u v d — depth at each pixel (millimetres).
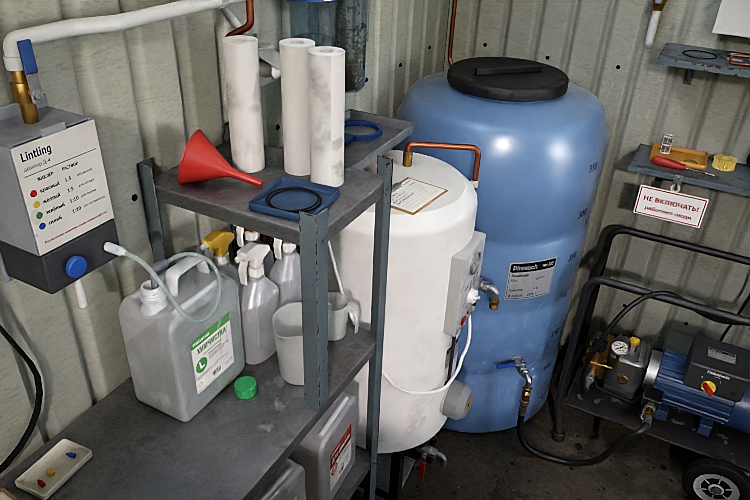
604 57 2163
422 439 1855
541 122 1790
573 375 2653
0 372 1068
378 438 1799
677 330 2475
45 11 964
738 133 2074
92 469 1144
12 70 890
